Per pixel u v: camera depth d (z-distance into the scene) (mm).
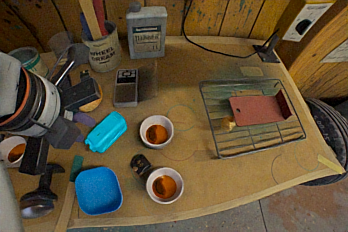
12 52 434
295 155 440
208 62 585
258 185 394
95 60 483
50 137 161
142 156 388
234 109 449
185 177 397
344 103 1206
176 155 422
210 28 658
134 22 443
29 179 348
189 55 593
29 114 130
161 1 526
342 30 554
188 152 428
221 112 491
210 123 430
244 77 568
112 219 332
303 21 427
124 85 487
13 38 515
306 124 499
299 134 477
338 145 737
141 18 435
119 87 482
